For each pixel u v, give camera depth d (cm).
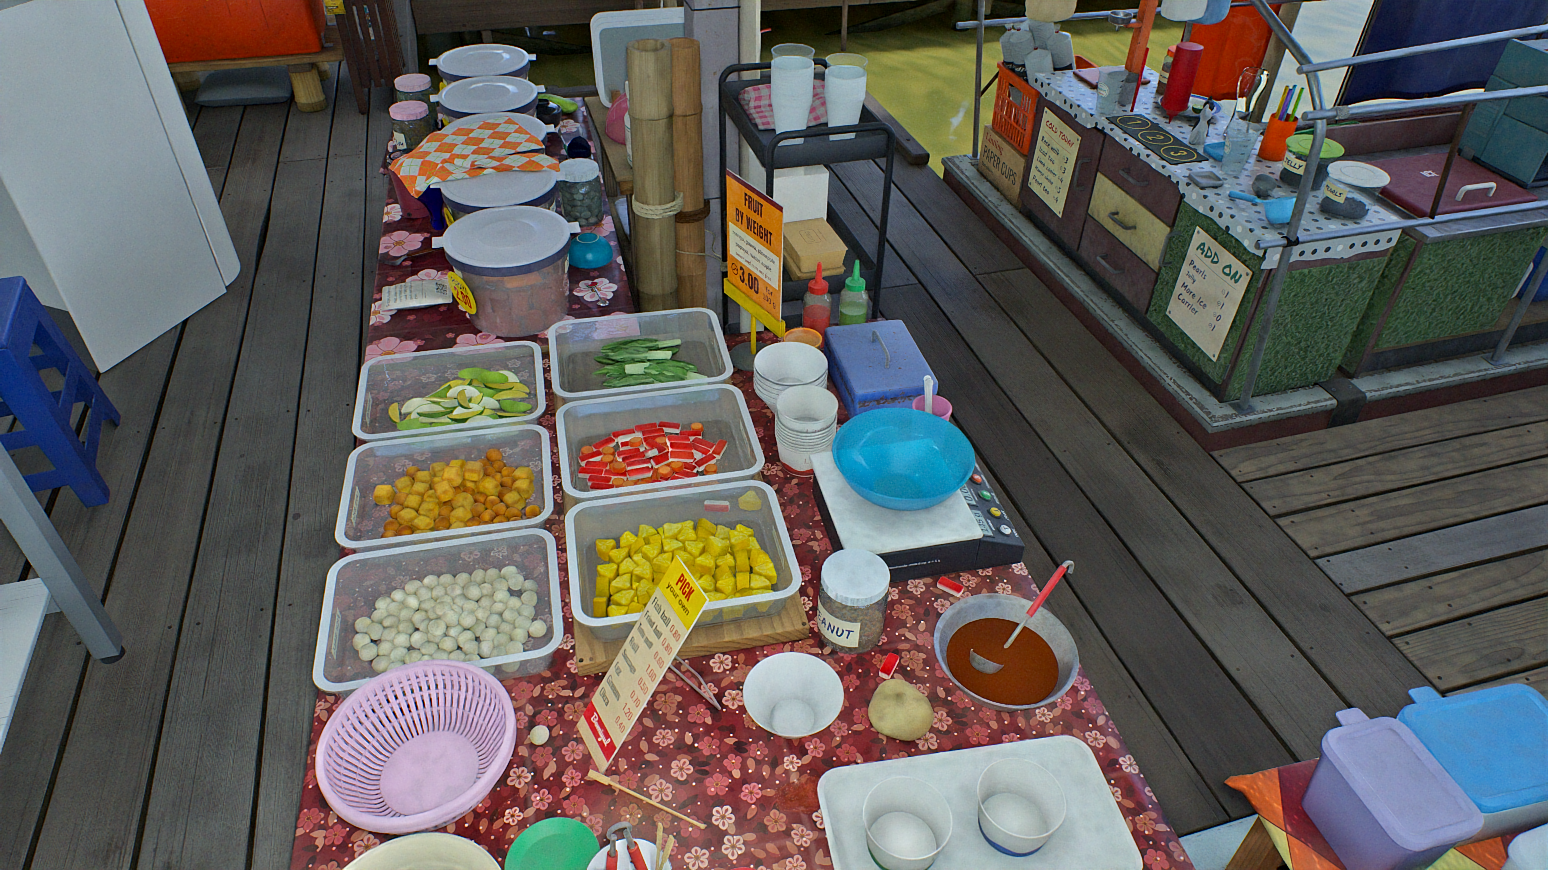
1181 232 287.4
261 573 232.0
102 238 280.1
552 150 307.3
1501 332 312.7
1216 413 279.1
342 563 164.4
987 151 394.7
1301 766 135.7
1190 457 272.2
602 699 145.7
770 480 193.3
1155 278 304.4
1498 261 284.3
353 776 137.0
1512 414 290.4
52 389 284.1
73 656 212.4
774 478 193.7
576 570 160.3
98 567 232.2
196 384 287.3
